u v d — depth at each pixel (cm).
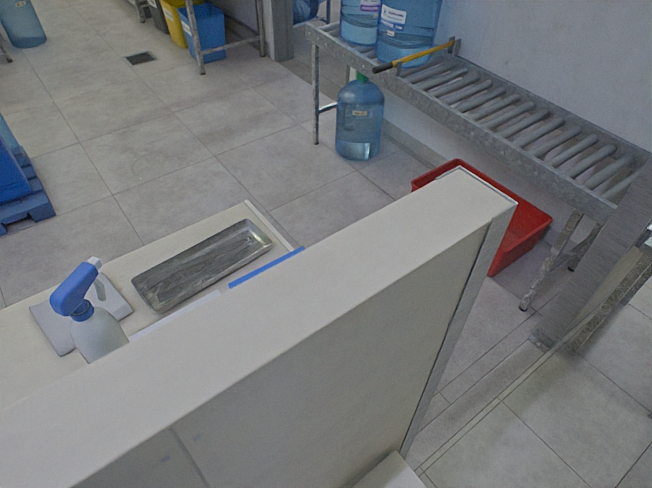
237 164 255.3
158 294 90.4
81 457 30.6
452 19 202.1
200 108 297.4
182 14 322.2
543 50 174.7
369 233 45.9
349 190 240.6
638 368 169.9
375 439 79.1
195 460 39.1
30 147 264.3
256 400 39.3
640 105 155.5
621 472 144.4
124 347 36.5
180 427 34.0
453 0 197.5
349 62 209.6
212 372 35.1
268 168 253.1
